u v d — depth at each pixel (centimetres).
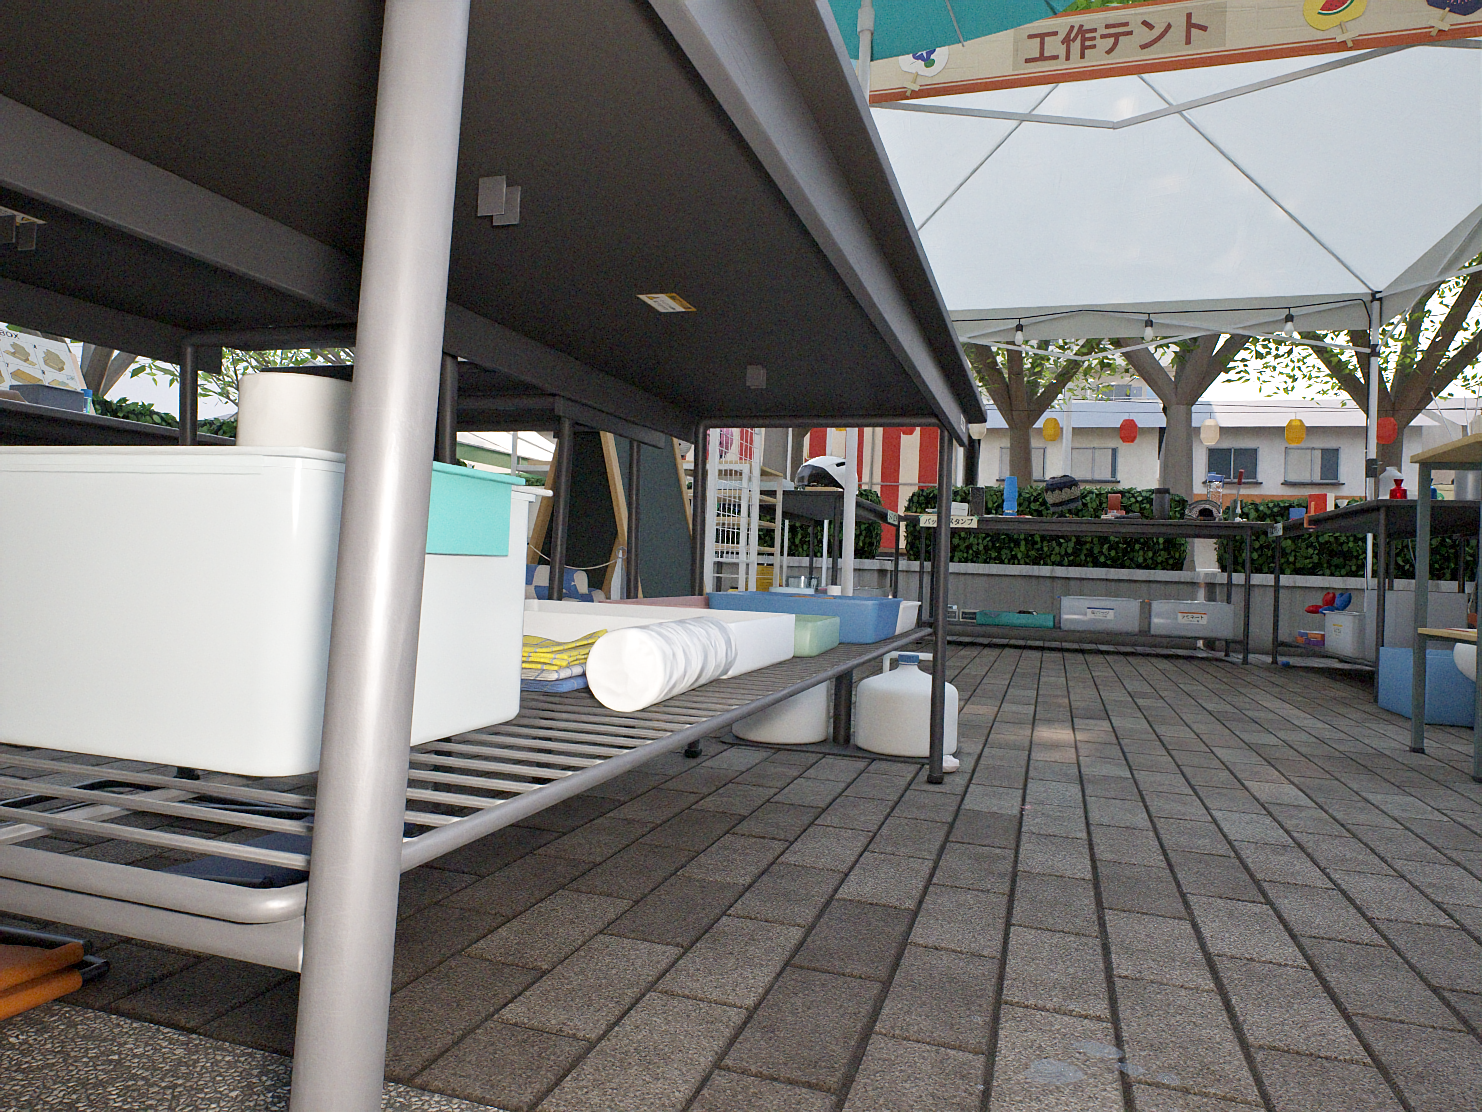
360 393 27.6
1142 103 436.0
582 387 142.5
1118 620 488.4
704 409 181.2
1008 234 512.6
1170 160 457.0
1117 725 251.3
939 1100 68.7
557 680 71.7
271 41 55.7
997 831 141.9
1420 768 207.4
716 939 96.6
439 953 90.4
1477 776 194.0
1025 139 462.5
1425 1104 70.8
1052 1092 70.4
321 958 26.3
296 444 69.4
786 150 56.3
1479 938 105.9
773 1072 71.5
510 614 56.1
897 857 126.9
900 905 108.6
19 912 30.6
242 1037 73.5
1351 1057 77.5
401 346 27.6
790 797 157.6
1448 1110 70.1
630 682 62.3
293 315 137.4
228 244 81.3
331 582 42.0
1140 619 563.6
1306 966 95.9
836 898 110.5
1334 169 410.8
